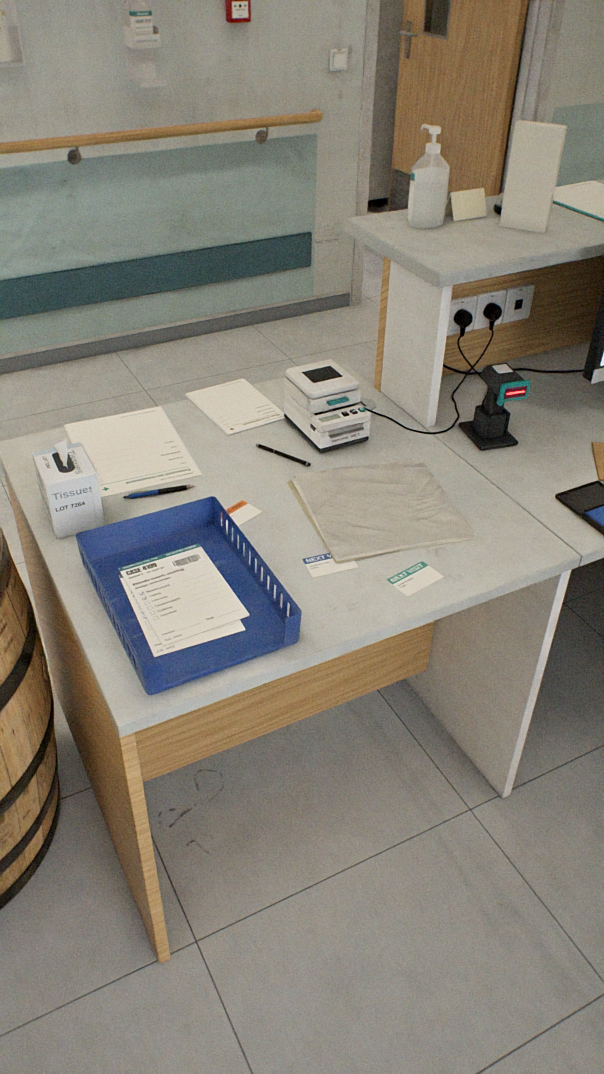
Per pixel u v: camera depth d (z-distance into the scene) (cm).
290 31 340.9
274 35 338.9
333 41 351.0
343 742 210.2
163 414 187.6
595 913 176.1
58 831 189.5
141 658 128.4
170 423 184.6
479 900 178.0
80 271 353.2
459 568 147.0
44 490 148.1
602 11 401.9
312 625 135.2
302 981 164.4
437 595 141.3
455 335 199.4
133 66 320.9
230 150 355.9
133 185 345.3
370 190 543.9
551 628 165.2
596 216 190.3
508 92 420.1
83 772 202.1
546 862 185.1
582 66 413.5
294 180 376.5
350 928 172.9
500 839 189.4
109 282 361.5
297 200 382.5
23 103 311.1
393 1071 152.2
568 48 404.4
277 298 405.5
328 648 131.4
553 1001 162.1
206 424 184.6
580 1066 153.2
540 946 170.5
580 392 198.7
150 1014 159.2
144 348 384.7
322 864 184.0
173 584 141.6
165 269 370.0
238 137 354.6
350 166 385.6
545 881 181.6
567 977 165.7
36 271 346.3
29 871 178.3
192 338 393.8
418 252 171.0
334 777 201.9
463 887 180.3
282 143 364.7
